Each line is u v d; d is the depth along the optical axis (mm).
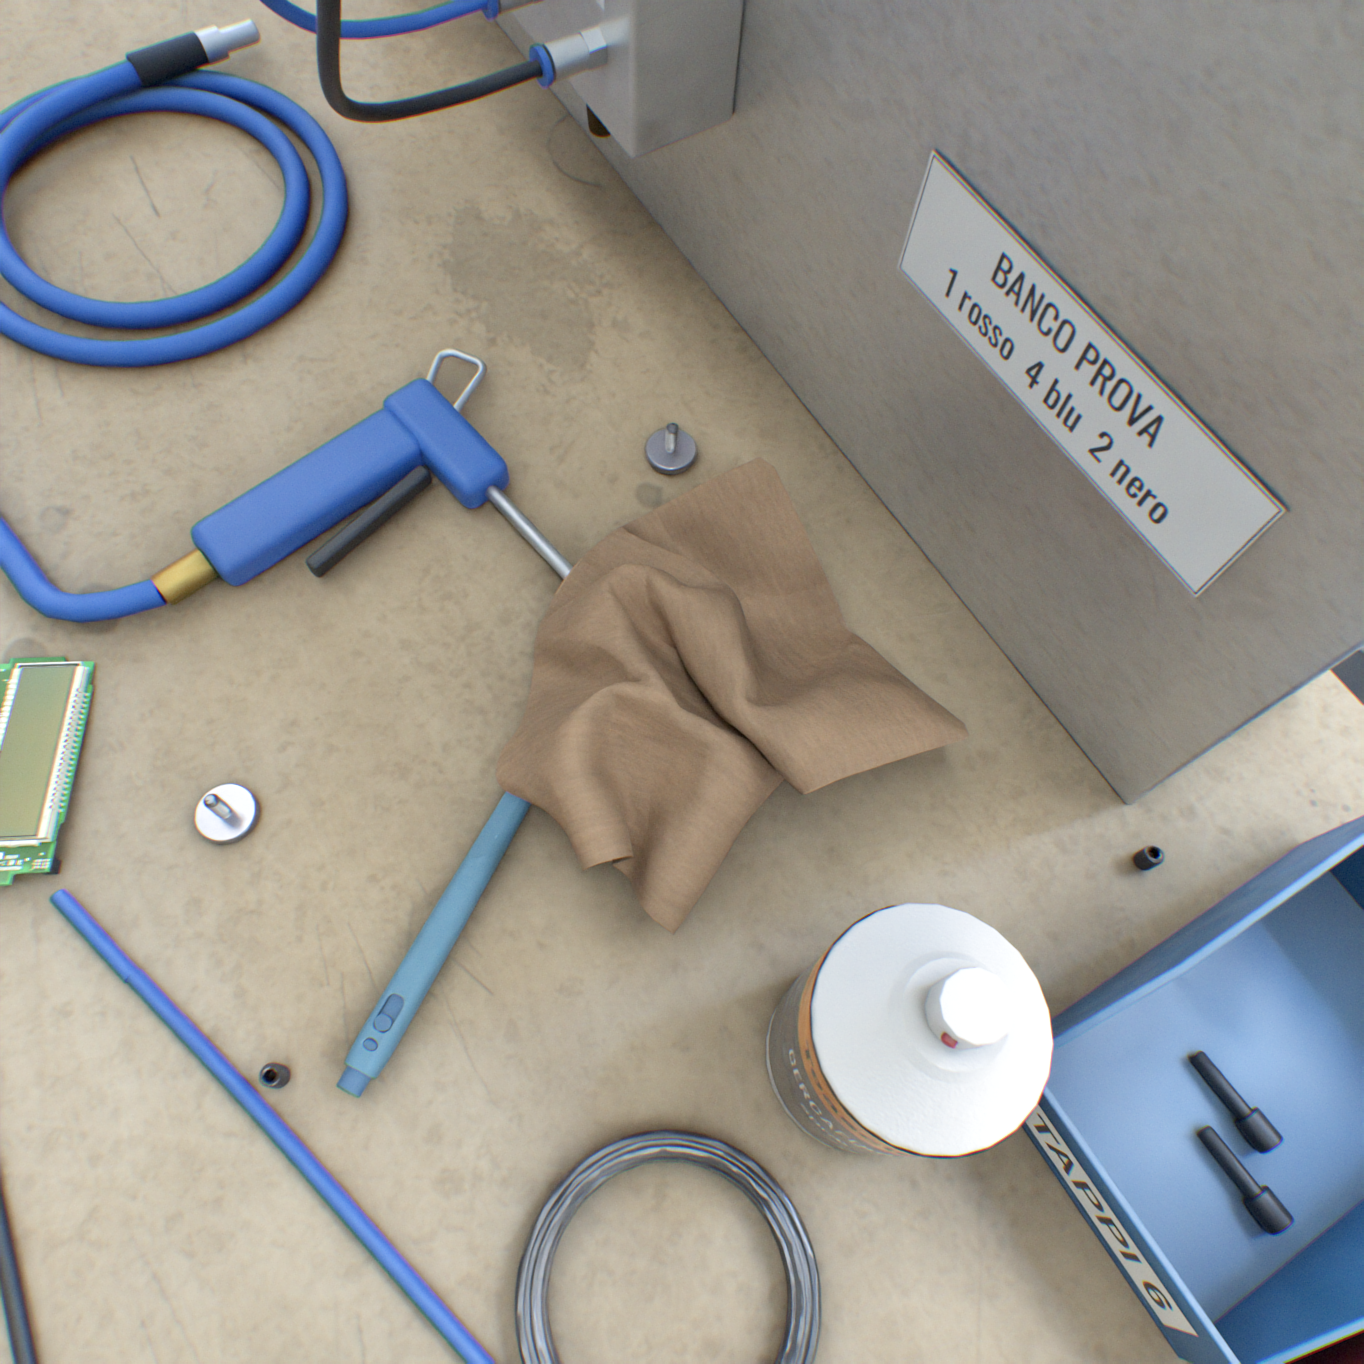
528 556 463
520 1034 380
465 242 538
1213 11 239
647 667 376
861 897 405
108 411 489
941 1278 352
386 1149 364
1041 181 307
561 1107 371
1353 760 434
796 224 432
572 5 405
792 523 440
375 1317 343
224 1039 377
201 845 406
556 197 553
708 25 390
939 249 360
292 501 448
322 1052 376
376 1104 370
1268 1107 374
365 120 354
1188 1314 319
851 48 352
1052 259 318
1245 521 300
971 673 445
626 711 379
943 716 395
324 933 393
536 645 431
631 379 505
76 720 418
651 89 400
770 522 441
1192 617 338
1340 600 285
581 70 400
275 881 401
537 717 404
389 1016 371
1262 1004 388
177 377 498
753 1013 386
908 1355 343
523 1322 335
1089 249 304
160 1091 369
